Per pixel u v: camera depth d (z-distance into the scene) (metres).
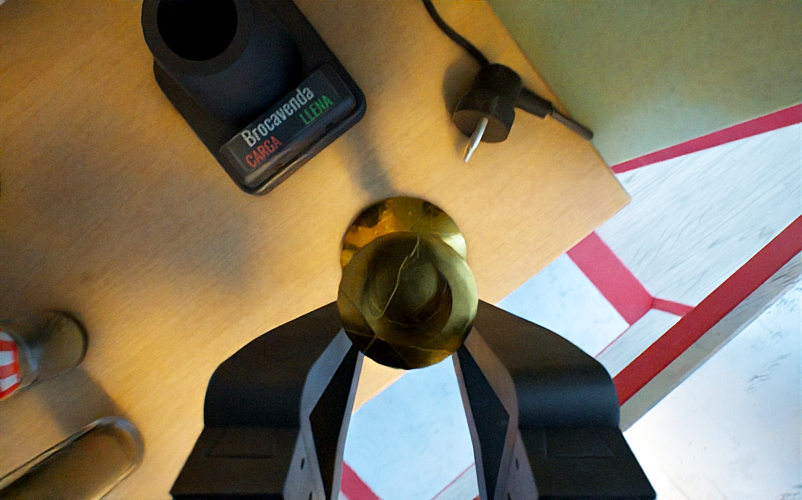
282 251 0.241
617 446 0.064
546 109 0.214
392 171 0.238
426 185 0.239
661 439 0.203
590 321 0.894
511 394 0.070
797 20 0.111
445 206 0.239
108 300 0.244
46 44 0.236
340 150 0.238
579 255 0.987
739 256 1.135
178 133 0.238
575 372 0.070
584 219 0.239
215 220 0.241
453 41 0.234
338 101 0.206
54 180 0.240
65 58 0.236
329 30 0.234
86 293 0.244
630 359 1.153
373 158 0.238
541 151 0.237
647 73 0.168
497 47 0.234
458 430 0.910
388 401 0.908
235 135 0.224
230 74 0.174
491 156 0.237
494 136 0.221
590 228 0.239
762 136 1.117
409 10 0.233
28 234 0.242
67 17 0.235
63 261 0.243
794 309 0.199
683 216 1.130
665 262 1.138
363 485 1.023
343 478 1.023
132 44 0.235
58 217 0.241
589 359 0.074
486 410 0.103
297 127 0.207
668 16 0.143
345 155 0.238
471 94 0.206
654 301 0.987
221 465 0.063
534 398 0.067
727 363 0.201
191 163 0.239
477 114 0.204
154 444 0.248
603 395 0.068
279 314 0.243
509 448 0.073
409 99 0.236
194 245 0.242
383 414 0.910
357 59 0.235
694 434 0.203
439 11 0.233
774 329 0.200
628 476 0.060
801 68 0.118
